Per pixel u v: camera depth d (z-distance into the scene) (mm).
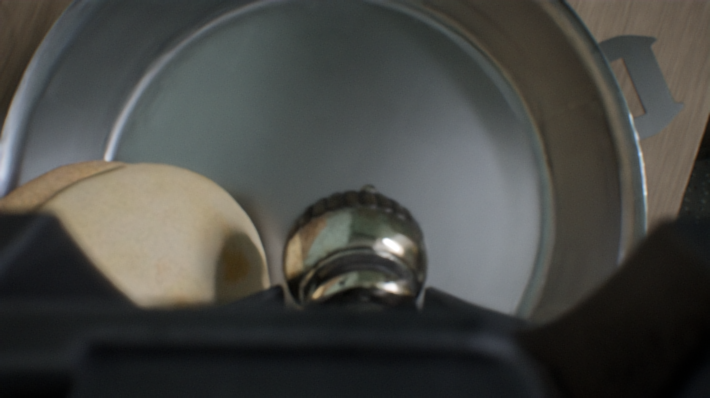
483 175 264
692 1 283
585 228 240
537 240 263
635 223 216
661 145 276
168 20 247
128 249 142
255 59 263
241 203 257
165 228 155
